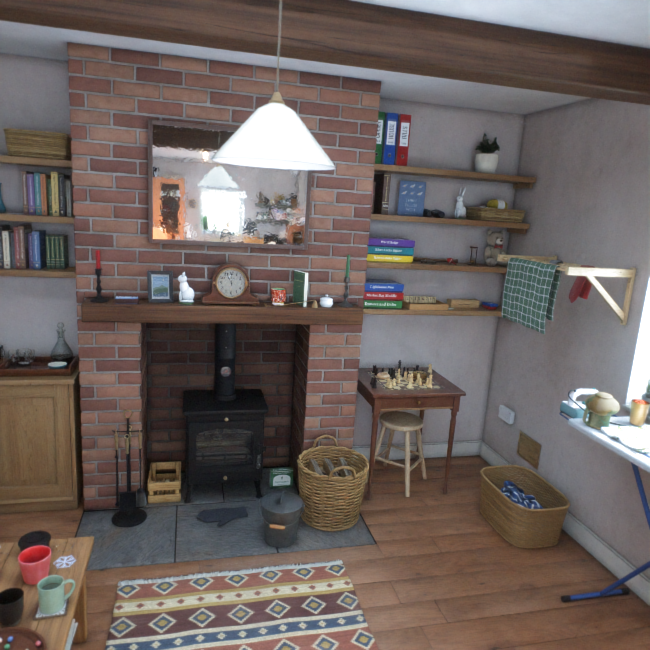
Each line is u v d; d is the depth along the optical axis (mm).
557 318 3408
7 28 2495
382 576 2788
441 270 3610
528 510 3021
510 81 2171
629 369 2850
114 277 2948
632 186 2840
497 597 2688
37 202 3025
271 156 1345
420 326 3929
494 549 3076
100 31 1854
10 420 2994
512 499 3320
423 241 3789
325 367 3345
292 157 1358
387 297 3572
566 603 2677
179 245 2986
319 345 3310
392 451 4087
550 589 2772
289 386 3765
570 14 1895
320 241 3163
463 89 3118
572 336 3274
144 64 2752
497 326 4068
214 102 2867
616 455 2931
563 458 3343
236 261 3076
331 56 1978
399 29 1955
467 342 4048
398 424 3603
